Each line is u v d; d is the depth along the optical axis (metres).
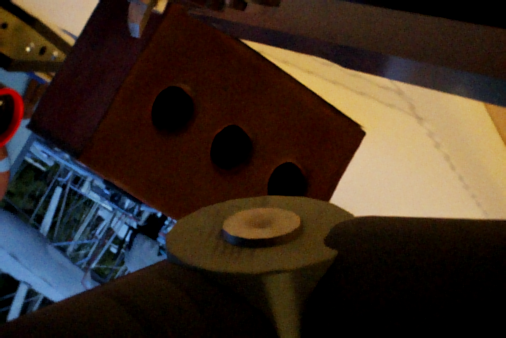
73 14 0.538
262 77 0.354
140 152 0.342
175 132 0.347
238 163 0.360
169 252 0.074
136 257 11.863
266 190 0.364
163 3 0.263
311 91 0.366
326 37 0.212
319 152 0.368
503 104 0.196
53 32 0.676
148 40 0.336
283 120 0.360
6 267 15.237
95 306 0.068
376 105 0.326
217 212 0.079
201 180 0.353
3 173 8.333
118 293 0.070
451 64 0.184
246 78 0.352
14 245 14.892
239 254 0.073
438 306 0.069
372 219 0.076
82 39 0.375
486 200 0.373
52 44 0.682
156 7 0.261
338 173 0.373
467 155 0.319
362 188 0.545
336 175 0.373
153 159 0.344
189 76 0.344
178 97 0.356
